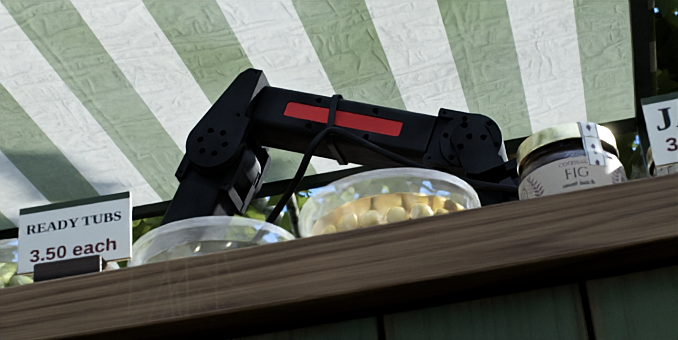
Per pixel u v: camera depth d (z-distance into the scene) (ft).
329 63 10.354
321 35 9.962
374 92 10.866
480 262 2.416
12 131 11.084
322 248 2.500
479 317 2.448
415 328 2.465
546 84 11.124
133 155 11.574
